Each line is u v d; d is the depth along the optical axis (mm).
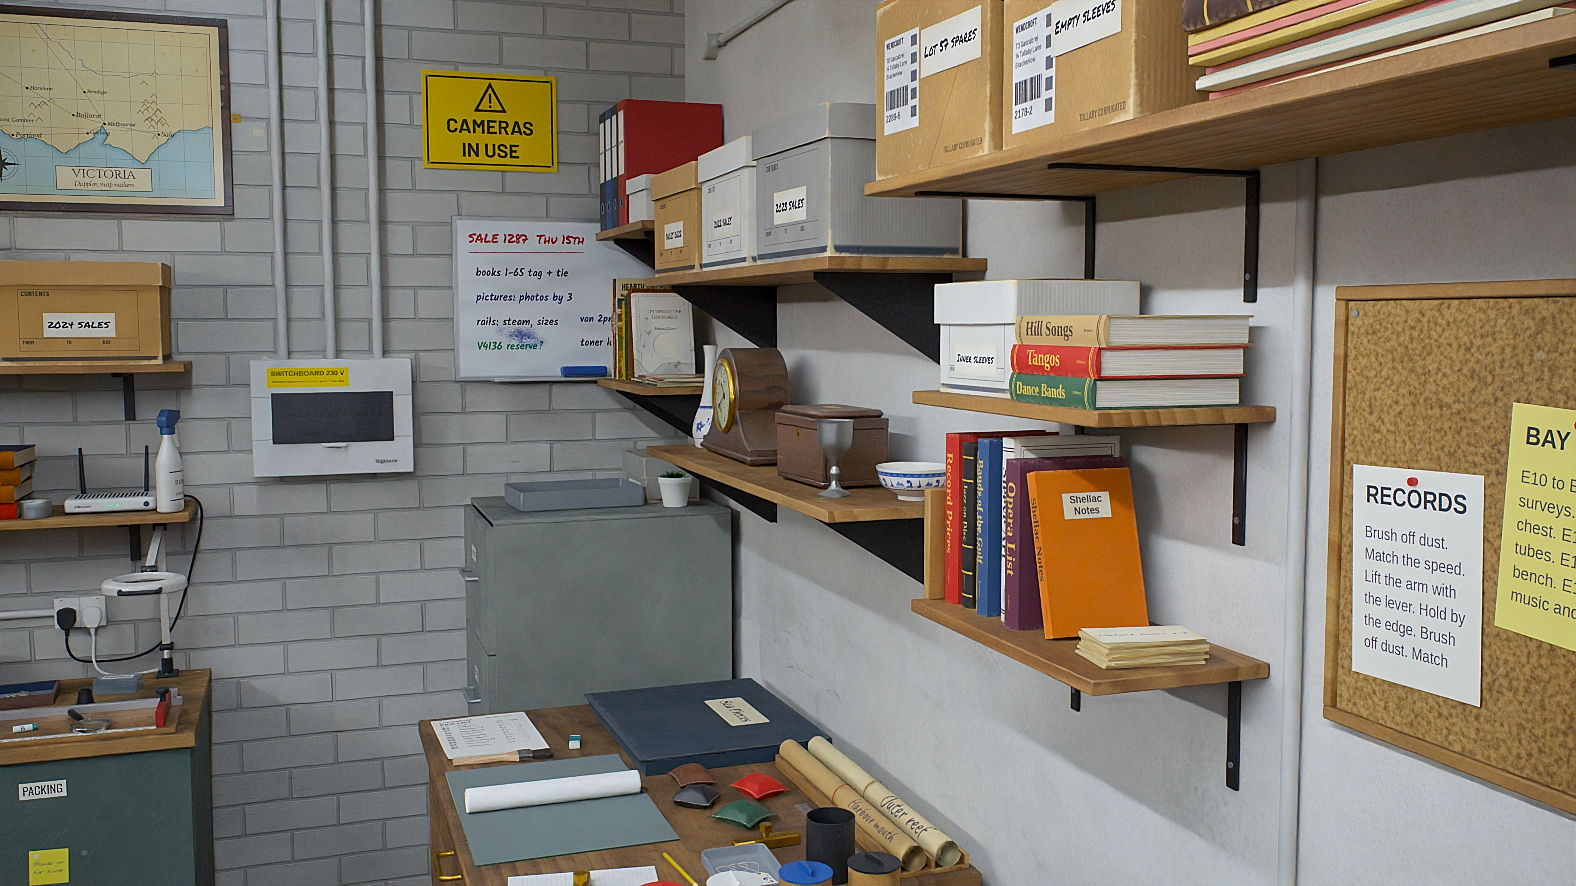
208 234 3530
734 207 2639
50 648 3480
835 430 2318
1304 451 1524
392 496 3732
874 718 2736
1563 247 1218
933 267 2200
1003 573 1822
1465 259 1320
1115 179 1691
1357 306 1442
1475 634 1306
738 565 3566
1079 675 1552
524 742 2938
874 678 2730
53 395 3439
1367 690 1445
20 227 3387
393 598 3753
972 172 1611
